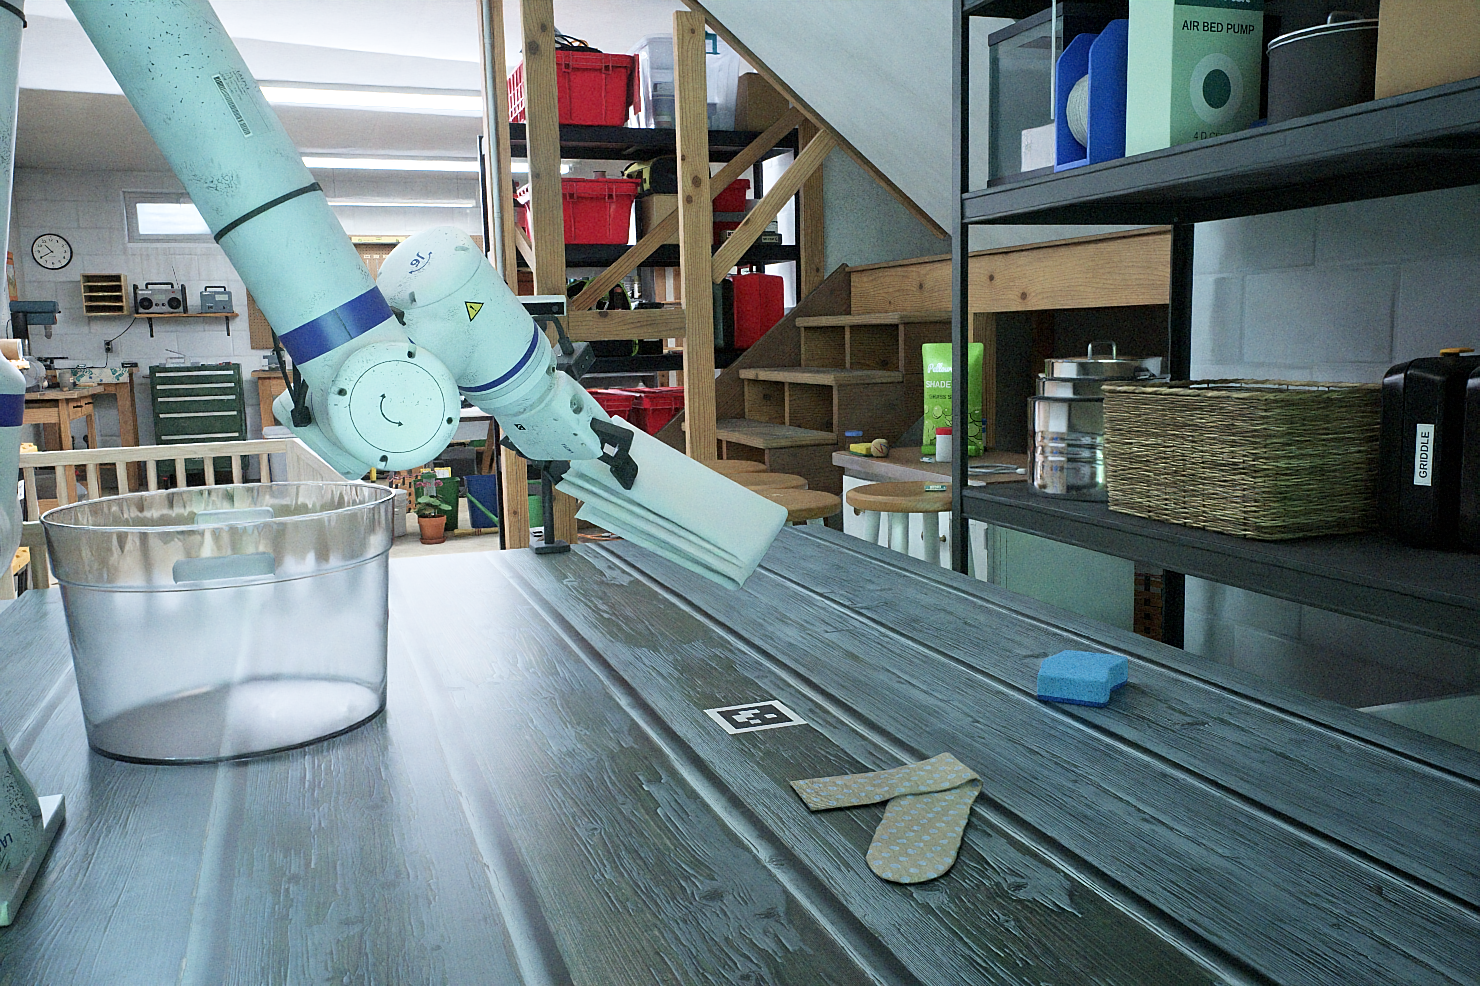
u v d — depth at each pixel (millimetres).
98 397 9776
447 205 10057
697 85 3673
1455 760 1005
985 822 899
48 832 901
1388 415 1880
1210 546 1973
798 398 4418
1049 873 814
